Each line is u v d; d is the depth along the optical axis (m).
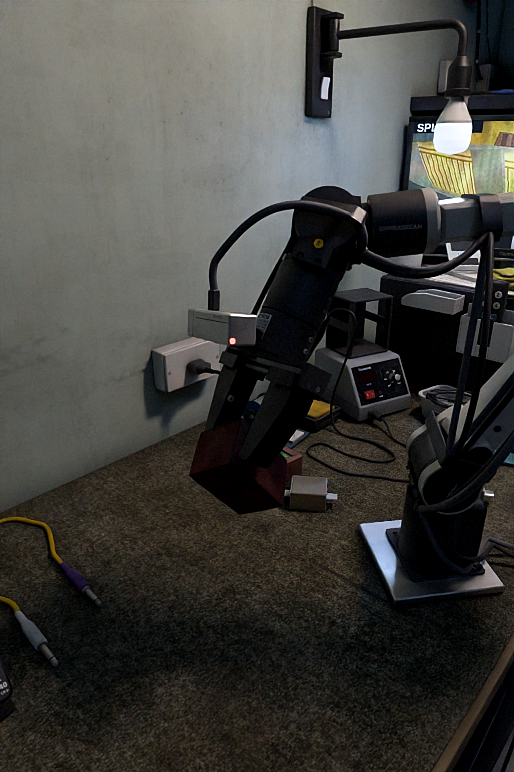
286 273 0.451
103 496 0.743
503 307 0.860
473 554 0.583
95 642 0.512
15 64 0.570
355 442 0.881
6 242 0.619
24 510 0.712
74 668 0.485
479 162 1.131
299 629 0.526
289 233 0.991
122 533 0.667
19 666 0.486
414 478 0.565
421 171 1.183
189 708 0.448
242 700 0.455
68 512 0.708
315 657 0.495
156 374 0.837
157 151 0.734
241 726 0.433
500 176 1.127
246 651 0.502
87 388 0.760
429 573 0.575
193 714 0.443
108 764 0.404
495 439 0.514
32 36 0.574
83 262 0.700
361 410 0.929
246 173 0.869
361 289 1.003
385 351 0.996
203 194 0.816
